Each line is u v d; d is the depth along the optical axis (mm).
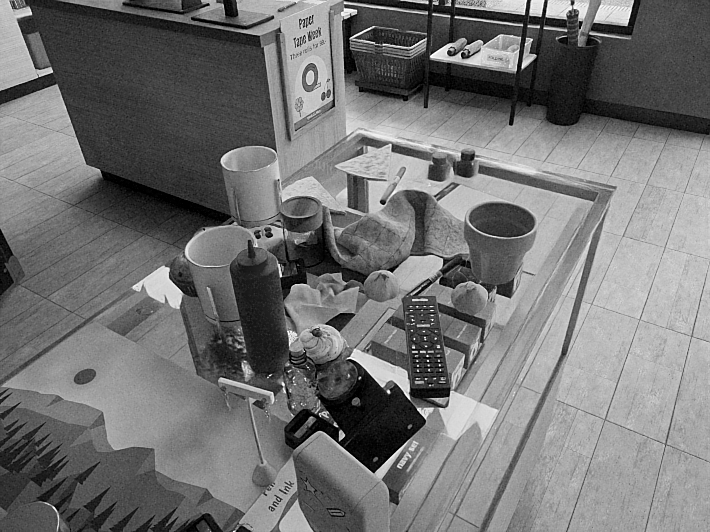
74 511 597
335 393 629
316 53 2193
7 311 2229
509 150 3164
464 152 1096
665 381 1860
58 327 2149
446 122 3479
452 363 975
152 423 681
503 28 3511
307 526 788
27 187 2998
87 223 2708
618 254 2396
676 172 2916
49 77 4133
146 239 2589
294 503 814
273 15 2065
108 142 2760
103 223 2704
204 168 2474
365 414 604
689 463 1627
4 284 2265
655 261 2352
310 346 698
